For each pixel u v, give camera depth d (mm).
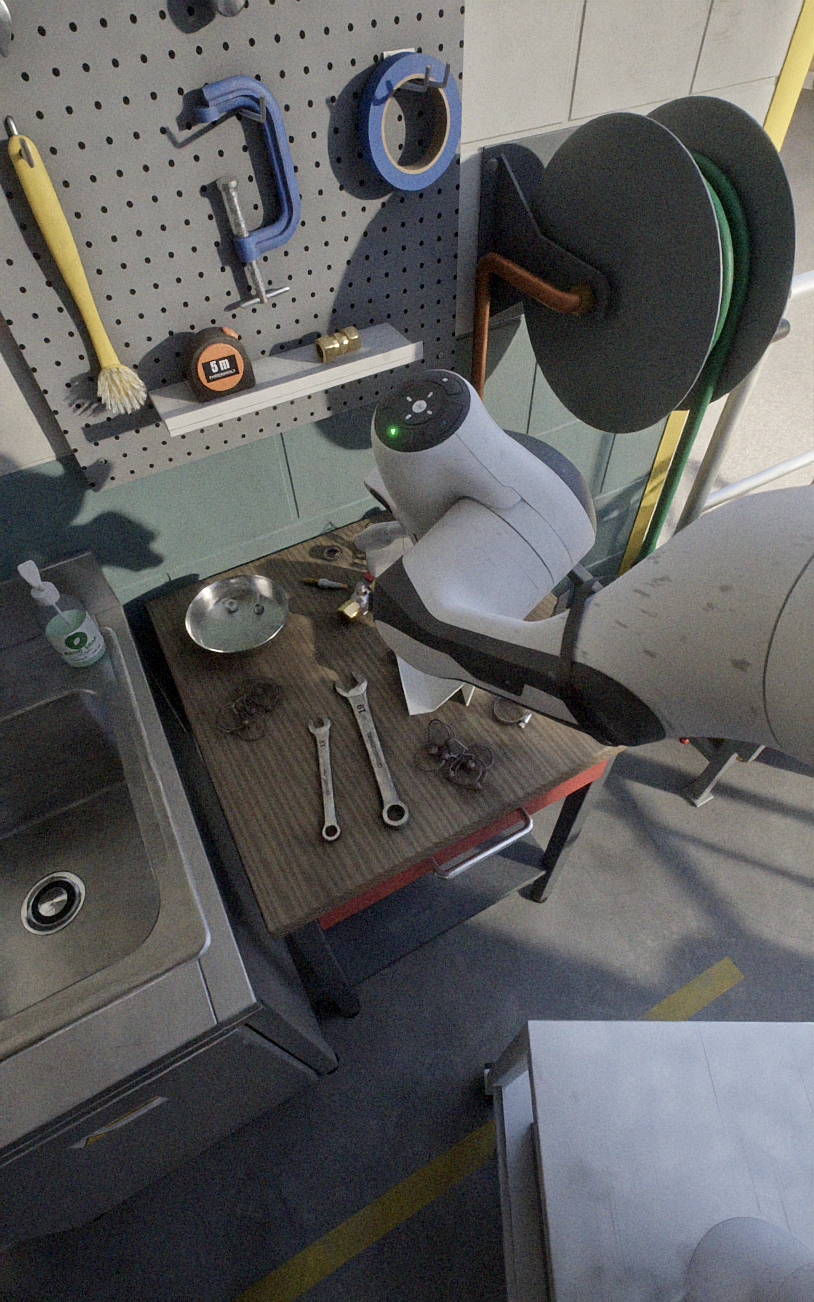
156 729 822
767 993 1367
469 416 416
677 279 651
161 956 648
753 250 670
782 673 221
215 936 660
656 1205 612
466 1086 1289
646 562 286
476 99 730
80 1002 624
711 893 1500
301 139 656
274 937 694
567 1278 584
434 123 705
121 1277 1137
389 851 727
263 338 779
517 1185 1025
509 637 341
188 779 919
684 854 1560
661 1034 699
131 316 694
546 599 958
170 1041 602
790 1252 521
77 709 889
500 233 838
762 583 229
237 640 920
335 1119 1265
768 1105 656
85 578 902
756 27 829
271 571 1023
